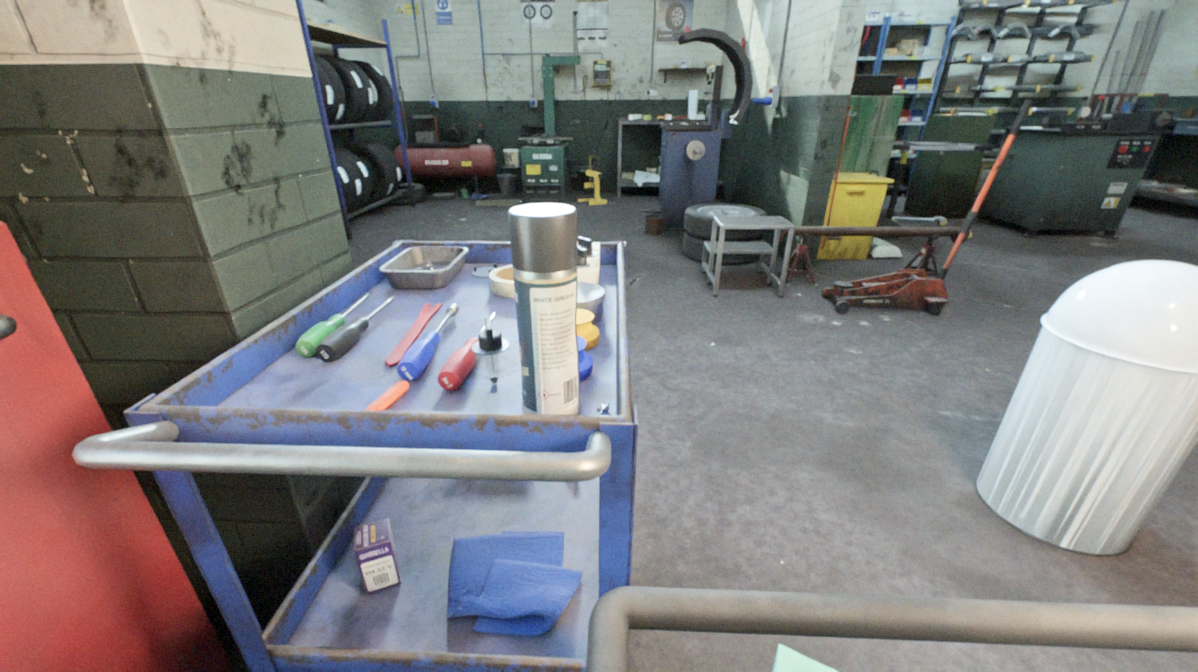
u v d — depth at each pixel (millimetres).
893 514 1447
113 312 673
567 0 5942
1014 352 2376
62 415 609
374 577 683
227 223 657
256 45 705
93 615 650
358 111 4611
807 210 3395
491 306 763
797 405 1970
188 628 797
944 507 1471
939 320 2728
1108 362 1151
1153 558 1304
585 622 654
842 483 1566
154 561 736
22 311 566
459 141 6348
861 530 1394
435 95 6412
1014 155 4537
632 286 3260
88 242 631
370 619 659
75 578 627
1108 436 1189
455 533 791
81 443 362
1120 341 1127
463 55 6245
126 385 724
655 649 1093
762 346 2448
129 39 529
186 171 593
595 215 5332
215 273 641
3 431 550
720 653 1085
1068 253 3911
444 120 6584
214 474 792
